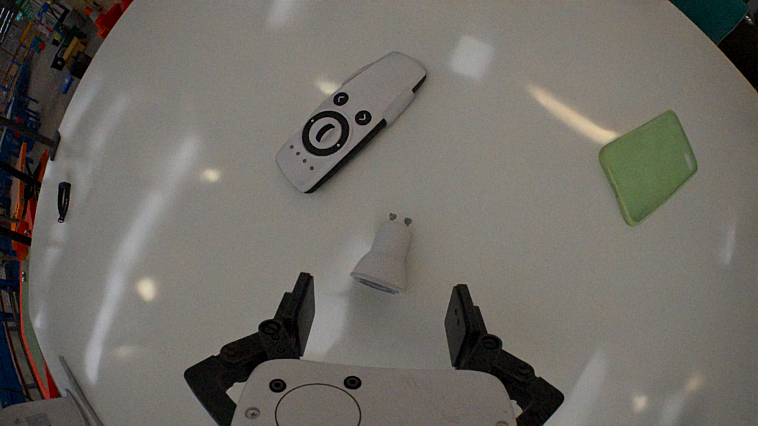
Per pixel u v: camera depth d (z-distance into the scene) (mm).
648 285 176
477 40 245
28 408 132
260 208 253
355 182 241
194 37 324
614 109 208
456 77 241
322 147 228
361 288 225
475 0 254
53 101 2101
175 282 258
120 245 286
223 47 304
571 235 201
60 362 281
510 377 116
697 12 185
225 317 241
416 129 239
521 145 221
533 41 234
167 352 248
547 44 231
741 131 149
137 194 291
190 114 293
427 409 88
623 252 188
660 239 180
